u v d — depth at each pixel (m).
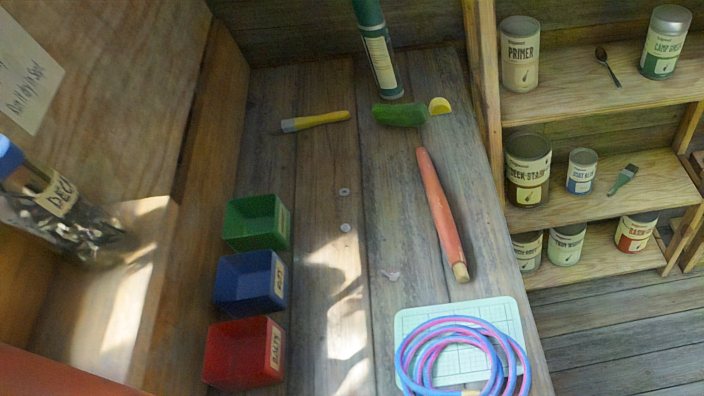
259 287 0.679
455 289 0.680
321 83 0.952
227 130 0.806
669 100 1.002
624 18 1.075
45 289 0.402
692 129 1.390
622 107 0.991
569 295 1.757
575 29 1.078
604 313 1.715
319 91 0.937
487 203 0.773
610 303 1.738
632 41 1.117
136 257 0.425
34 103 0.430
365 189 0.790
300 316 0.655
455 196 0.781
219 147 0.764
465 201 0.775
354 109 0.906
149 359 0.502
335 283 0.685
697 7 1.091
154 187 0.581
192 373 0.570
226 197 0.751
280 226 0.699
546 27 1.054
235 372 0.607
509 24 0.923
